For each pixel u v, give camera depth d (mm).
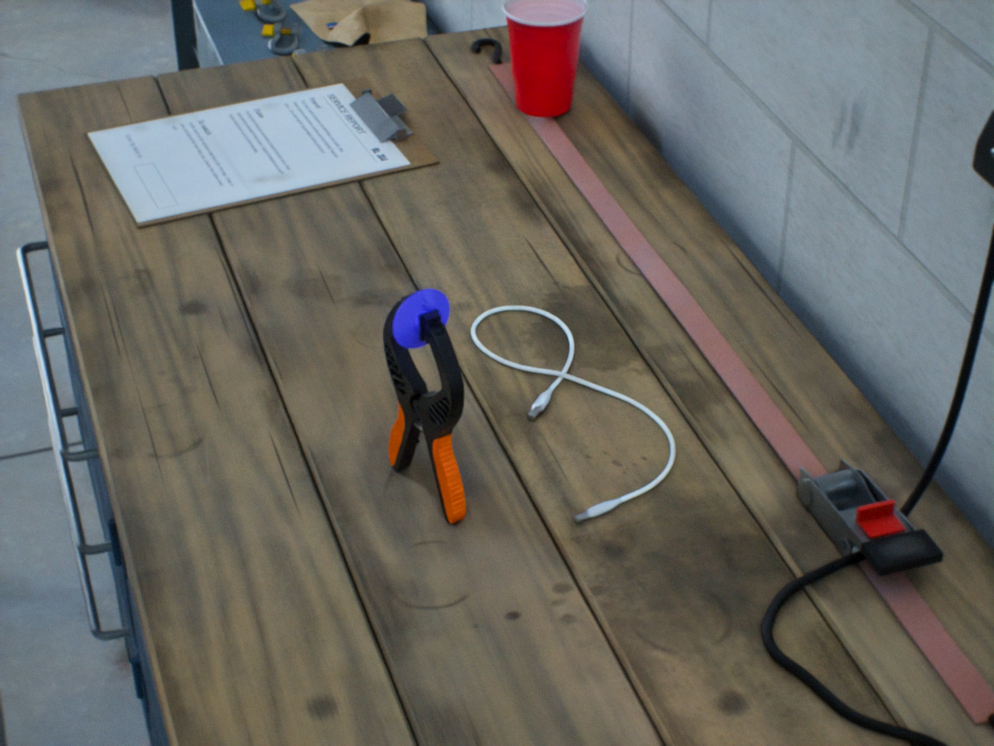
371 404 1560
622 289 1710
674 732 1246
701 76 1840
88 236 1793
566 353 1623
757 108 1724
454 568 1386
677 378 1591
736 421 1539
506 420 1541
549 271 1736
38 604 2613
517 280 1723
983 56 1328
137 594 1366
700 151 1880
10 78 4020
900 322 1528
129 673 2498
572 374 1596
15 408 3005
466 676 1291
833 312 1648
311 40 2727
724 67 1781
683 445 1511
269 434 1526
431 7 2817
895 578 1367
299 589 1367
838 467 1486
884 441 1515
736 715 1259
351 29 2664
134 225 1810
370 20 2712
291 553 1401
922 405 1518
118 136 1958
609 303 1693
